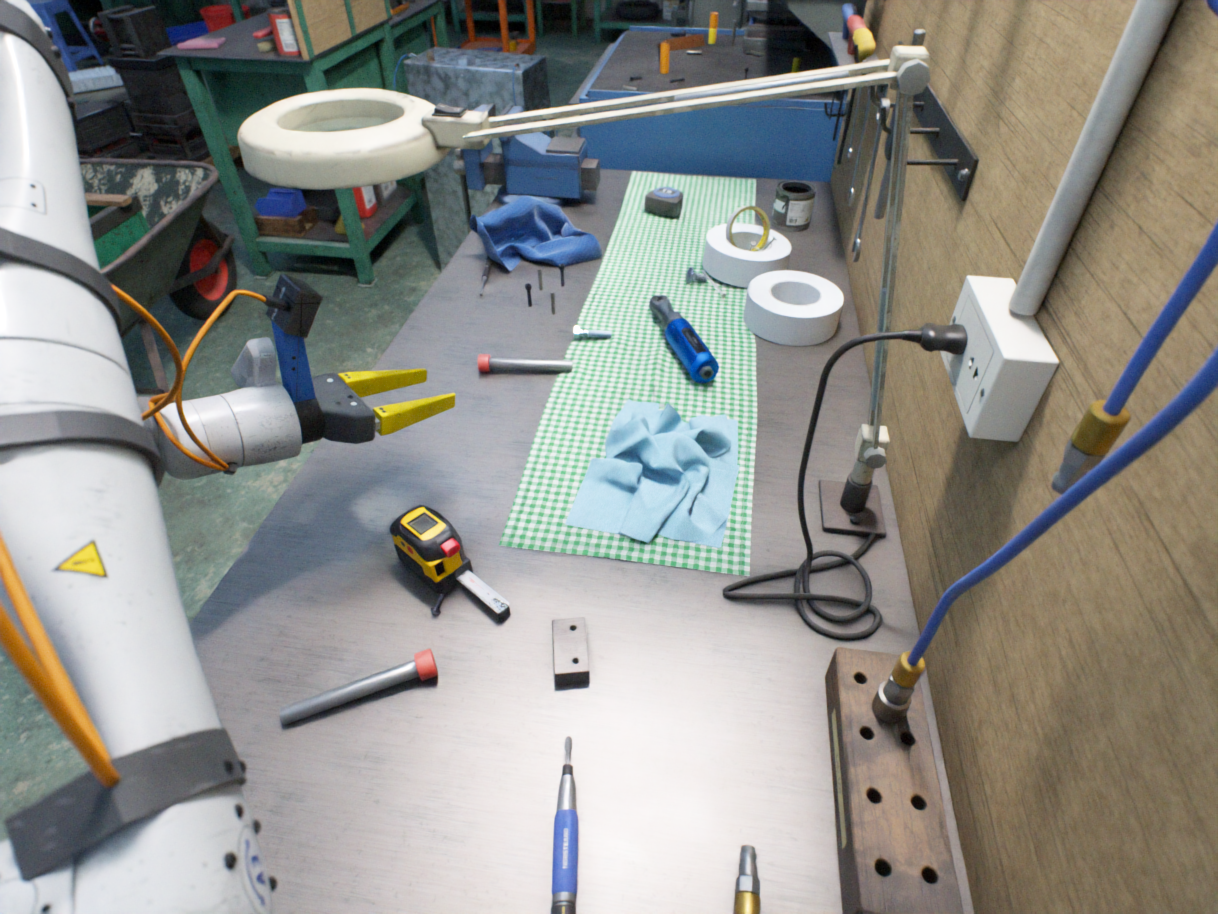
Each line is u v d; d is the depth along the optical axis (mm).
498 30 6665
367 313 2803
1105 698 385
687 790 580
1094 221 446
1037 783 446
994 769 506
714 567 754
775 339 1078
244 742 608
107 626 255
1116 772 369
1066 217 457
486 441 907
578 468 868
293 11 2269
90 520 268
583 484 845
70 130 366
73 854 223
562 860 523
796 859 542
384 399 972
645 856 543
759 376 1017
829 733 614
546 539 782
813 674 660
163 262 2126
